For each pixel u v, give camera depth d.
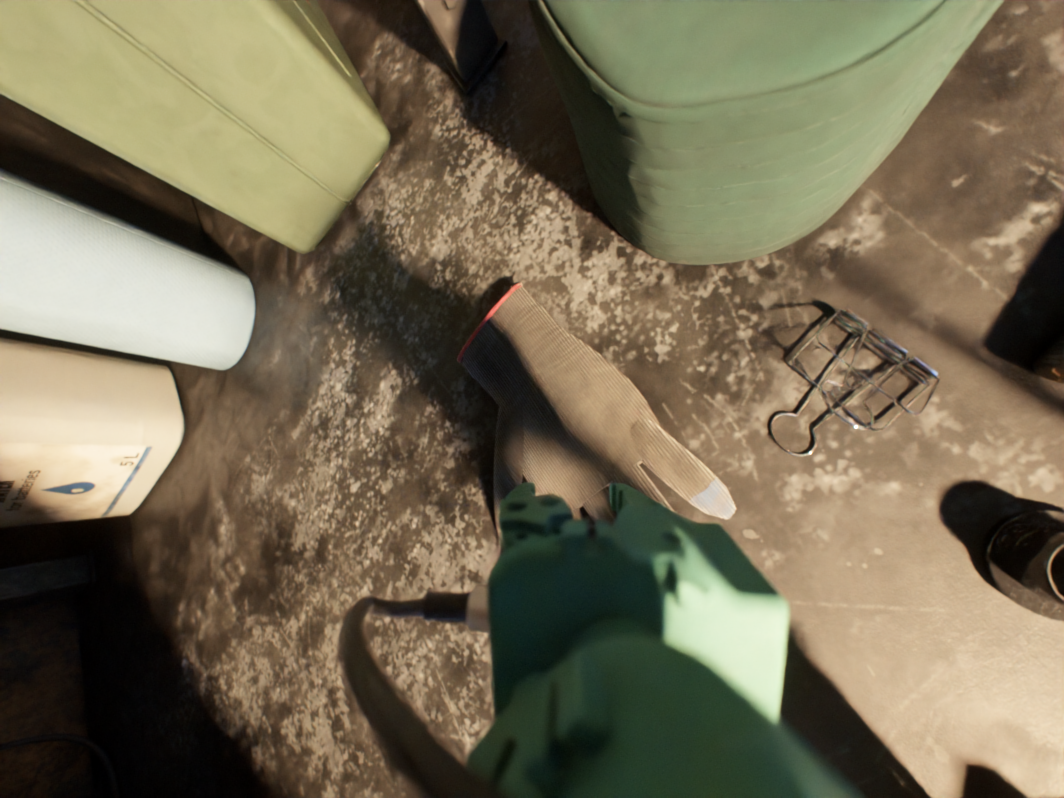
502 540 0.085
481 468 0.258
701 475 0.182
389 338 0.306
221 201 0.280
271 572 0.346
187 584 0.406
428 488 0.276
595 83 0.131
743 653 0.070
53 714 0.464
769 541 0.183
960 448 0.157
